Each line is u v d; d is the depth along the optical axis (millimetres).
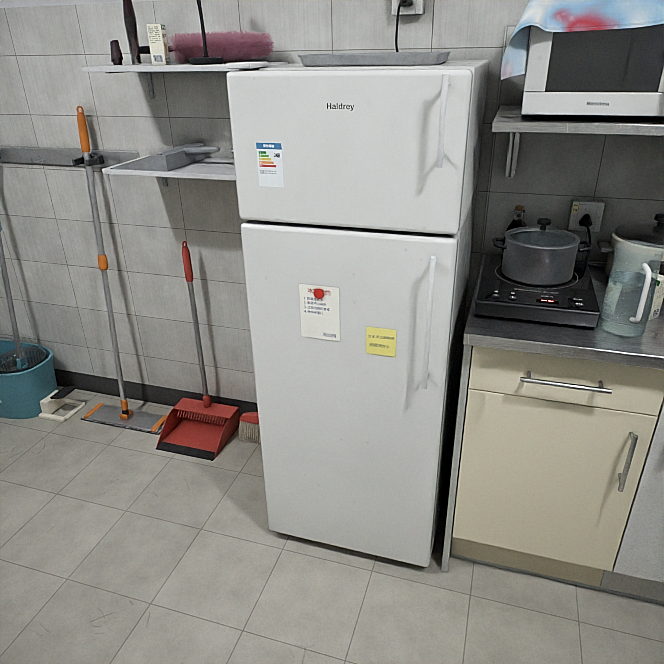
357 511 1690
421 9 1555
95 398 2650
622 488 1380
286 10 1692
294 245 1361
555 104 1251
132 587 1714
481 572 1741
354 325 1409
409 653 1513
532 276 1422
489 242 1809
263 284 1437
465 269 1641
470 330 1342
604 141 1587
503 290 1408
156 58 1628
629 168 1598
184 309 2311
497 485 1542
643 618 1593
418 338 1371
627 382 1303
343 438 1581
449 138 1148
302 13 1682
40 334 2634
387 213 1256
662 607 1622
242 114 1257
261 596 1678
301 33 1708
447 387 1520
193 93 1893
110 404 2603
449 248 1249
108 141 2072
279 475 1722
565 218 1708
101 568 1779
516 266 1440
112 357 2558
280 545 1849
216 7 1749
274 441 1666
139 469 2196
